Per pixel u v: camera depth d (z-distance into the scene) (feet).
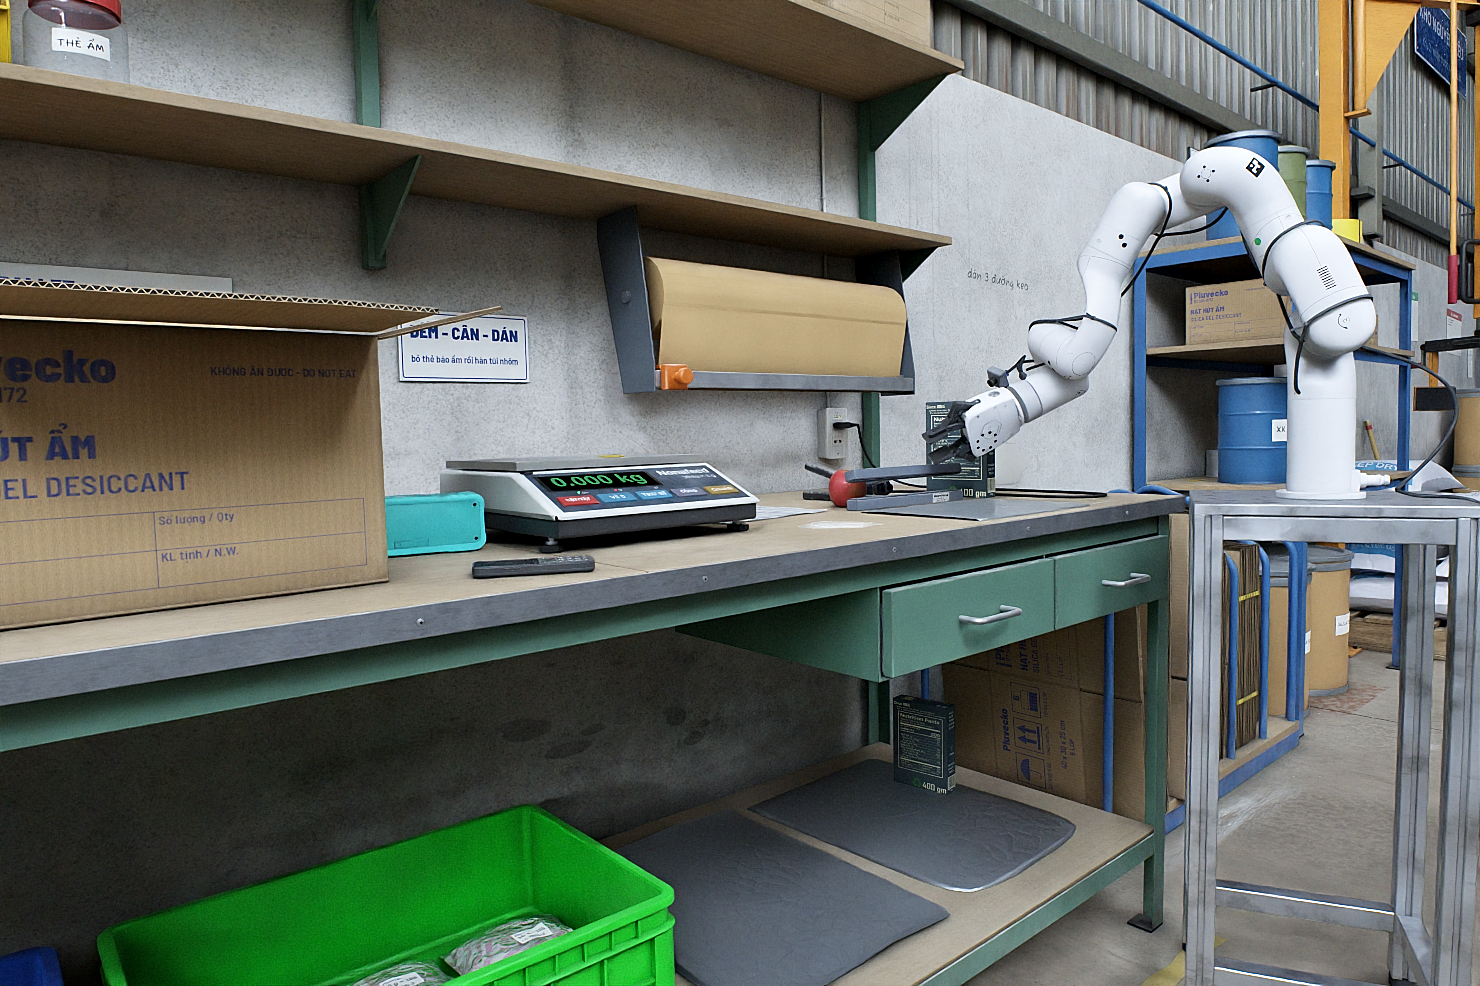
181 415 2.572
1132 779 6.832
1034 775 7.506
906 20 6.309
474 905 4.740
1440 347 13.186
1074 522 4.863
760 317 5.919
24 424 2.326
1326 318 4.375
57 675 2.047
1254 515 4.502
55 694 2.045
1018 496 5.932
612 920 3.738
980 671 7.735
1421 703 4.969
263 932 4.081
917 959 4.481
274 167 4.478
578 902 4.554
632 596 3.060
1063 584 4.856
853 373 6.588
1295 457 4.726
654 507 3.866
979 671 7.743
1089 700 6.990
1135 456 10.428
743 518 4.197
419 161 4.392
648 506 3.860
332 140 4.104
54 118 3.681
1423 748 4.977
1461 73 20.451
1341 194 12.200
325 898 4.255
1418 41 18.091
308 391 2.802
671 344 5.517
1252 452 9.829
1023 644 7.355
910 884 5.233
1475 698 4.110
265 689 2.416
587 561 3.109
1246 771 8.242
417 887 4.542
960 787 6.608
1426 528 4.154
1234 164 4.602
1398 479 11.346
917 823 6.019
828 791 6.601
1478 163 12.445
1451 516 4.105
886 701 7.609
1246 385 9.820
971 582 4.322
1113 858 5.509
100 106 3.574
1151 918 5.961
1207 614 4.579
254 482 2.708
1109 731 6.634
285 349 2.753
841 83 6.920
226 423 2.652
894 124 7.144
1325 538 4.327
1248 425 9.835
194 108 3.654
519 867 4.904
